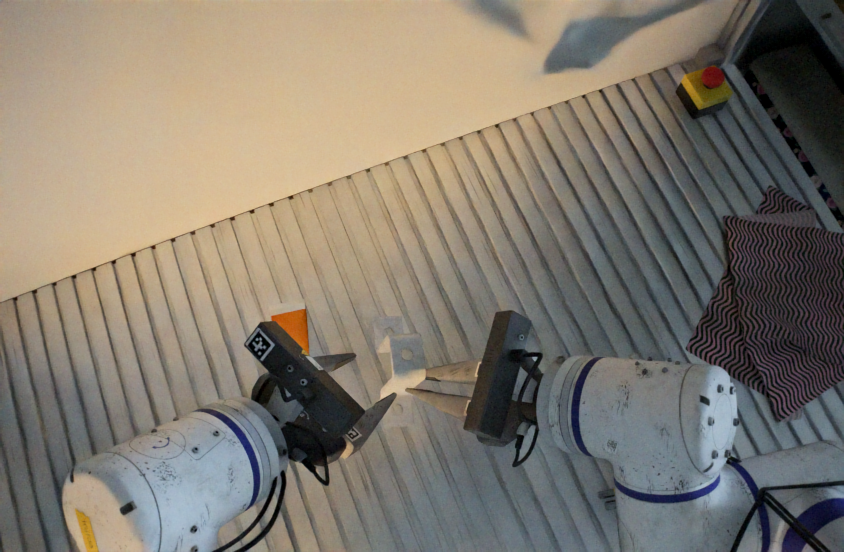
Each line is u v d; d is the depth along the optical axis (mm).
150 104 872
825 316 1151
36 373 1102
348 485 1060
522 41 1067
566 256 1189
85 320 1146
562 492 1054
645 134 1283
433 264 1184
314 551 1020
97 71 786
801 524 565
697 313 1154
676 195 1228
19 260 1056
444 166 1240
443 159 1244
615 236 1199
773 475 650
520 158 1248
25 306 1140
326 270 1170
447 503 1046
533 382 716
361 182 1226
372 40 932
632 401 621
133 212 1069
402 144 1208
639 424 613
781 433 1088
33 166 882
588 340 1136
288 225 1197
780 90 1913
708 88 1242
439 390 1117
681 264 1187
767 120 1286
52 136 849
